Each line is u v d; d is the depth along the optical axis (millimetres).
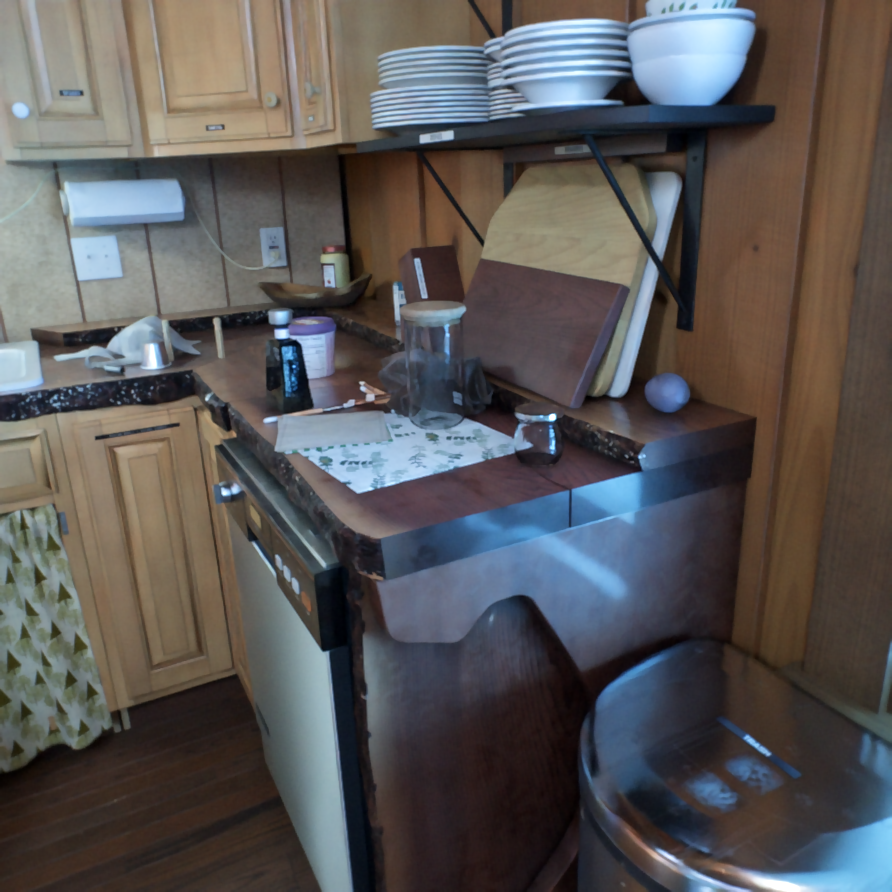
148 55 1763
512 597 1066
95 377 1708
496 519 960
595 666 1126
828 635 1092
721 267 1142
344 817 1117
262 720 1607
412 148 1439
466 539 947
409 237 2056
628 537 1083
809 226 1021
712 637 1169
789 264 1038
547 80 1042
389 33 1542
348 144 1769
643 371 1363
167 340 1817
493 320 1444
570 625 1078
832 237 995
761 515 1161
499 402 1367
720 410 1170
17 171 2014
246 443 1385
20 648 1767
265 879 1562
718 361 1181
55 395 1637
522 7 1476
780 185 1028
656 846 813
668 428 1099
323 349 1605
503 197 1622
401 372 1373
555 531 1011
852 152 950
